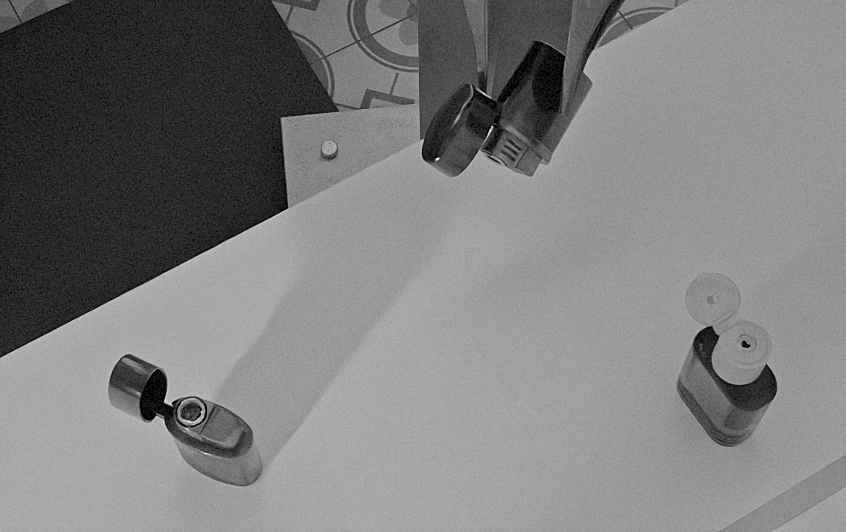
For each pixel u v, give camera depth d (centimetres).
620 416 70.7
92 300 157.0
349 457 70.1
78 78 168.7
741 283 73.5
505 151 69.8
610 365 71.8
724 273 73.7
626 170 76.2
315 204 75.7
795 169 76.1
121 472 70.0
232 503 69.3
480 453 70.1
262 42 170.2
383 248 74.6
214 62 169.2
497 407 71.0
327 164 162.1
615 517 68.7
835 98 77.8
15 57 170.0
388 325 72.9
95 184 163.0
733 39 79.4
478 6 66.3
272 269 74.3
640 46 79.3
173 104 166.9
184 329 73.0
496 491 69.3
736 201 75.4
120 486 69.7
